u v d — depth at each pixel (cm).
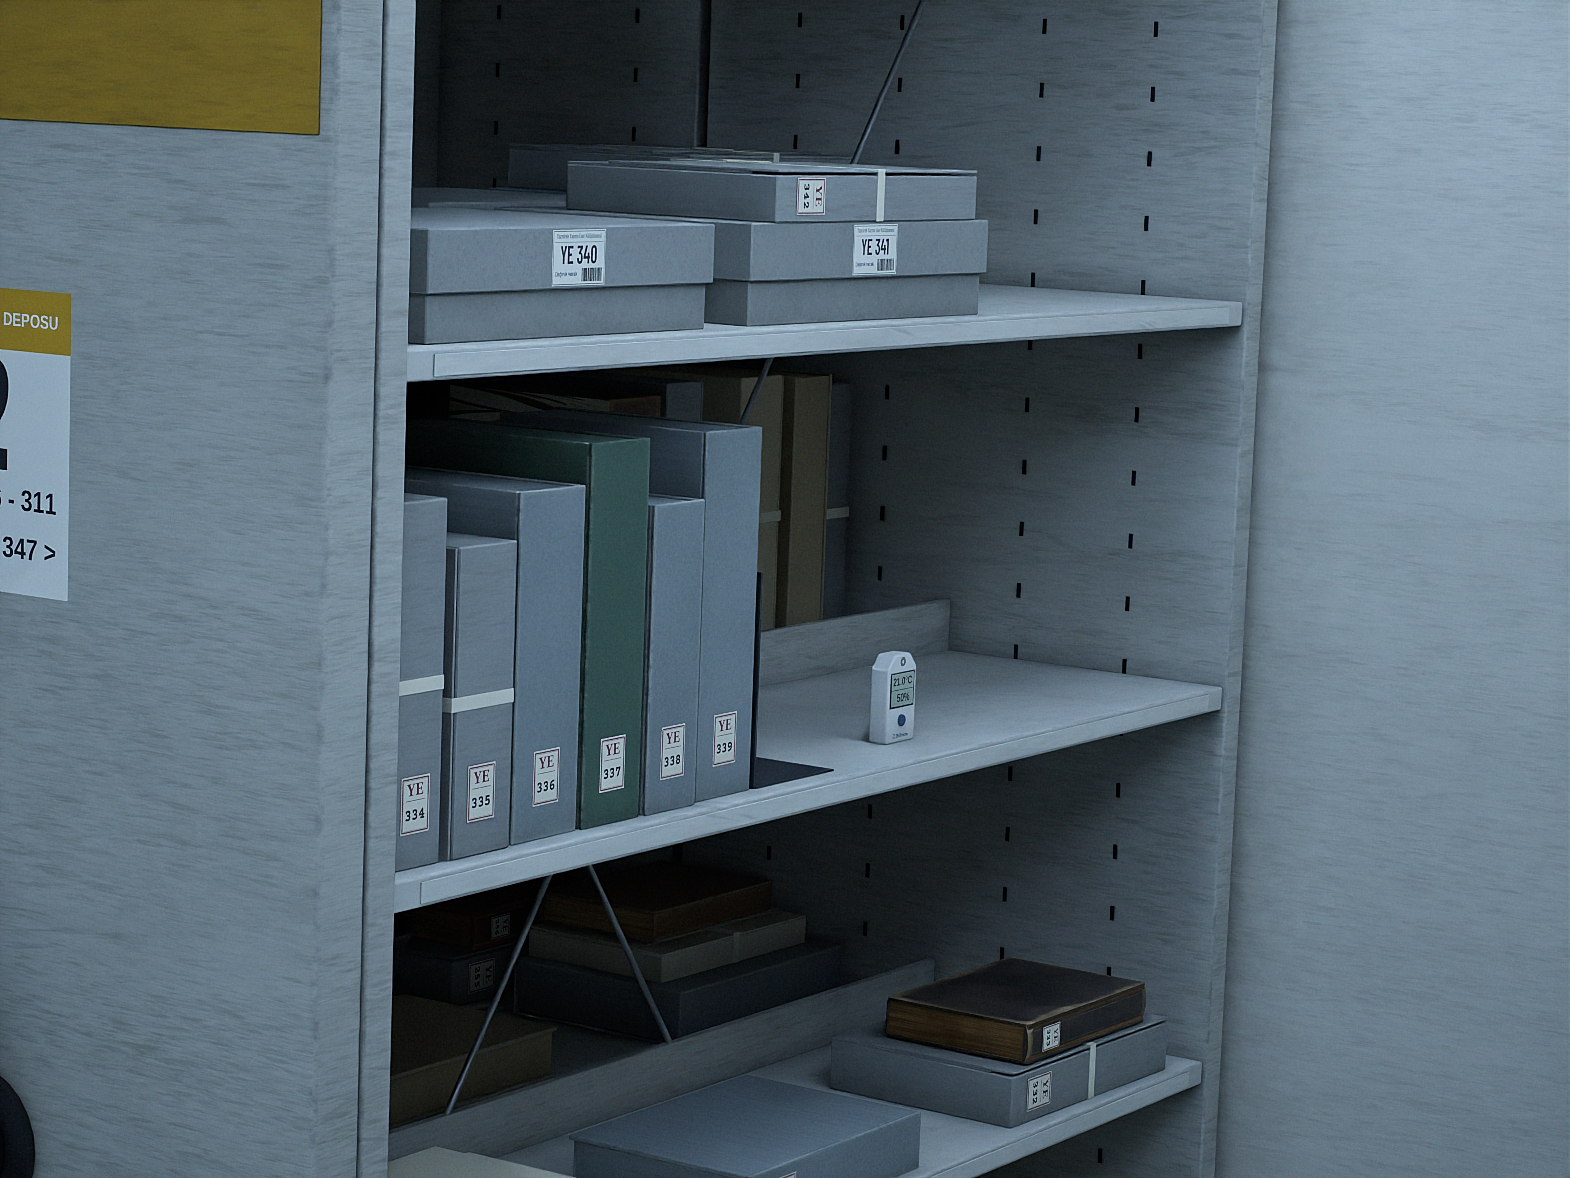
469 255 256.0
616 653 274.9
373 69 242.5
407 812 257.0
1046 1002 340.5
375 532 247.7
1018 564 363.5
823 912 380.0
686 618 281.4
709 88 379.0
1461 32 339.5
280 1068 249.8
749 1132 309.0
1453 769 346.3
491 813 264.3
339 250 241.6
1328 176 348.1
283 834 247.8
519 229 260.2
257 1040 250.8
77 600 256.6
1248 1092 361.4
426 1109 327.3
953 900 371.1
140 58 248.6
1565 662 339.2
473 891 260.9
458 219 269.8
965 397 365.2
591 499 270.4
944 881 371.5
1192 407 351.3
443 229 253.4
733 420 352.9
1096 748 360.4
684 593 280.8
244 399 246.3
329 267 241.4
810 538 363.3
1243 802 358.9
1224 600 351.2
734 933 365.7
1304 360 351.2
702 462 282.5
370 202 243.7
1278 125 350.6
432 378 251.4
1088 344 356.9
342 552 245.0
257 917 249.8
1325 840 354.4
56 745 258.9
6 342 258.1
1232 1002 361.5
